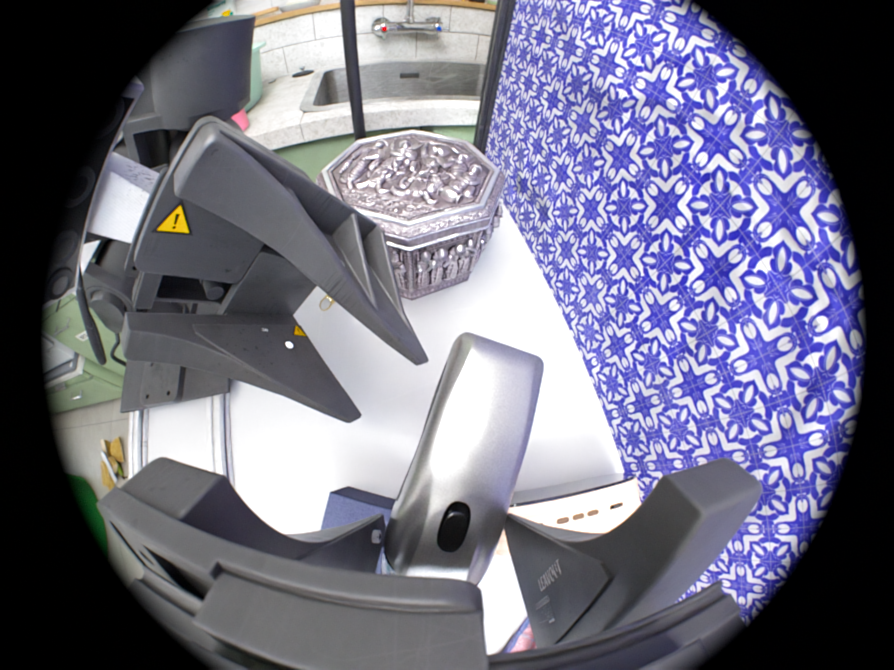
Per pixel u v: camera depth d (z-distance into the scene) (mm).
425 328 310
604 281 250
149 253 59
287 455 234
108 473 624
